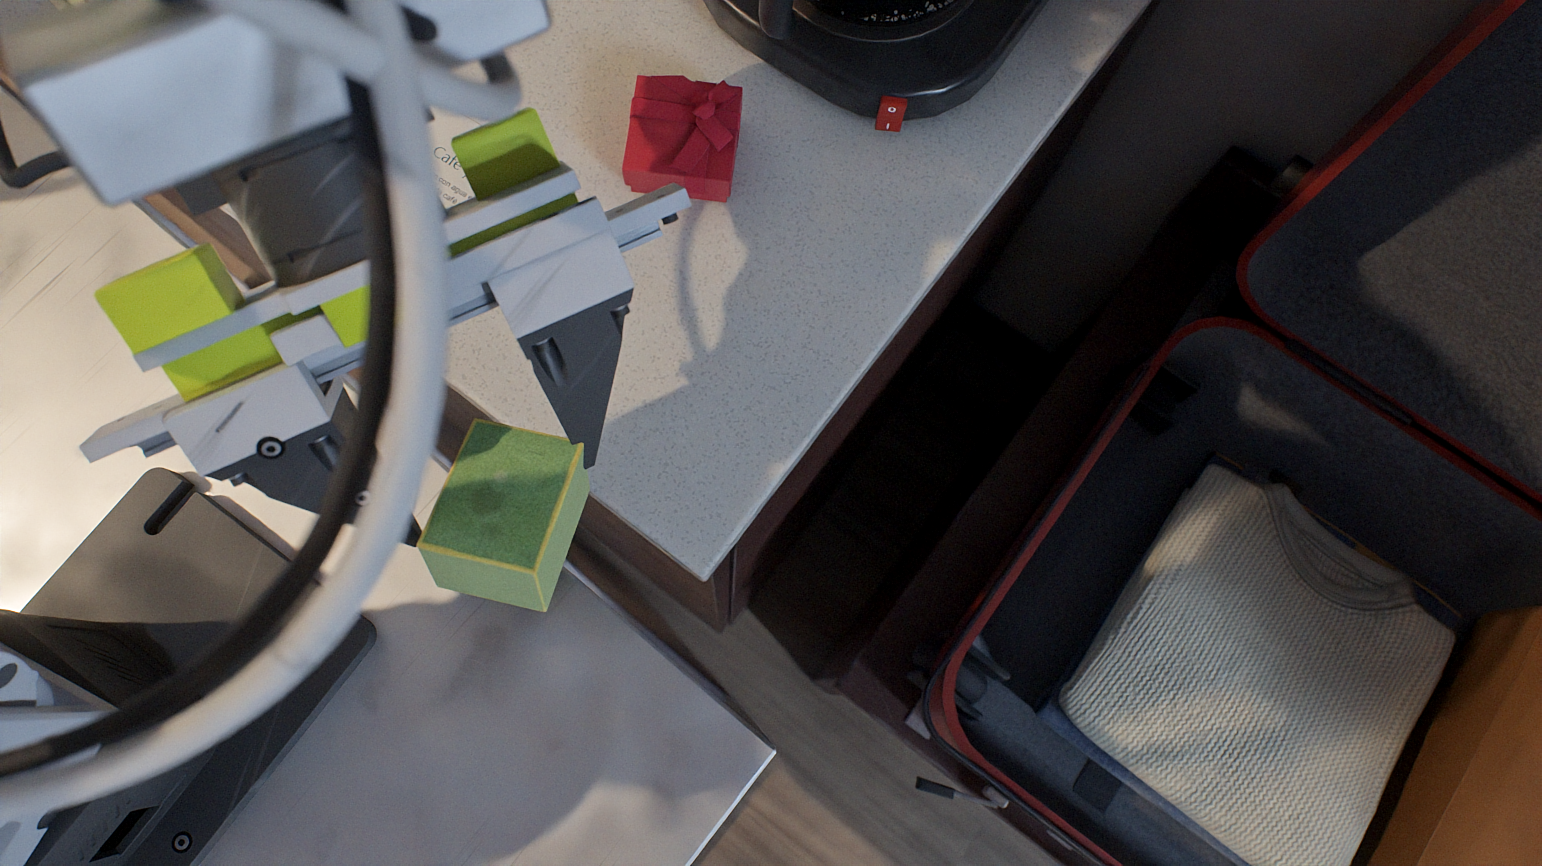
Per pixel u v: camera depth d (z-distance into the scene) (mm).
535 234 300
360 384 152
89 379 447
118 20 162
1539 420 700
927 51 471
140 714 169
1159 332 850
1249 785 648
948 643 705
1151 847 709
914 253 478
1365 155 662
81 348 451
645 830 404
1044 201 1030
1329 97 713
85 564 416
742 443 451
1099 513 773
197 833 390
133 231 467
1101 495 777
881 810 1212
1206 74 766
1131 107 844
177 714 375
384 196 149
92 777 166
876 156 491
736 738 414
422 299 143
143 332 277
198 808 393
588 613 426
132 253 464
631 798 407
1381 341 710
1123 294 859
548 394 330
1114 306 856
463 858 400
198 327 280
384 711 414
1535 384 701
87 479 435
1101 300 1111
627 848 402
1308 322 710
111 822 358
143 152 167
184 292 276
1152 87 812
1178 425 794
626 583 1275
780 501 621
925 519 1308
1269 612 695
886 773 1223
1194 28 739
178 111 166
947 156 492
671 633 1261
